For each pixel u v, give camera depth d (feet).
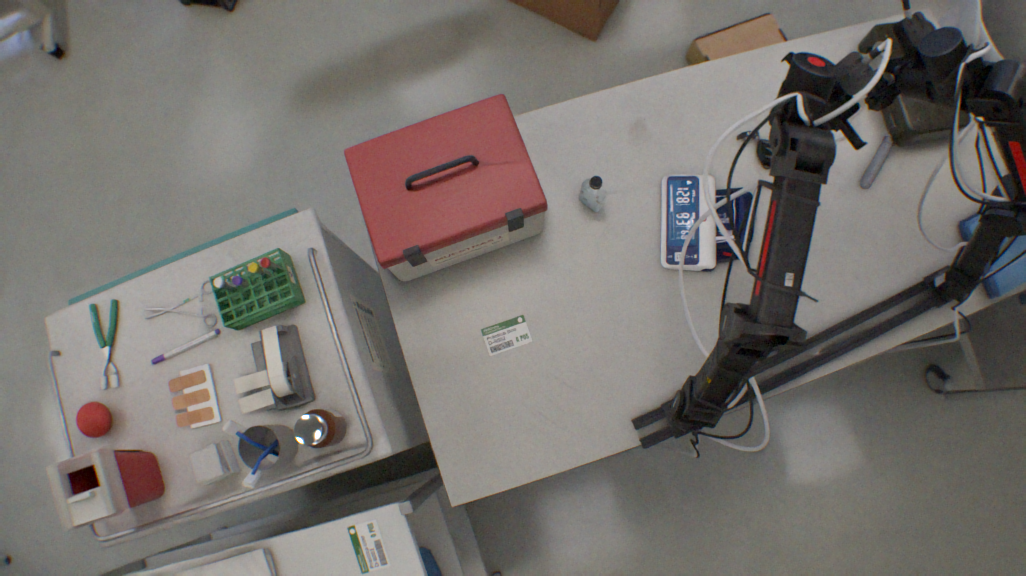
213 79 7.180
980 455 6.386
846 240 4.287
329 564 3.594
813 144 2.542
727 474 6.395
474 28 7.253
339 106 7.098
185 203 6.916
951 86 2.601
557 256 4.274
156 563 4.721
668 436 4.005
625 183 4.358
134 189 6.952
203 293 3.586
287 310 3.576
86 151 7.044
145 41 7.292
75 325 3.563
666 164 4.381
